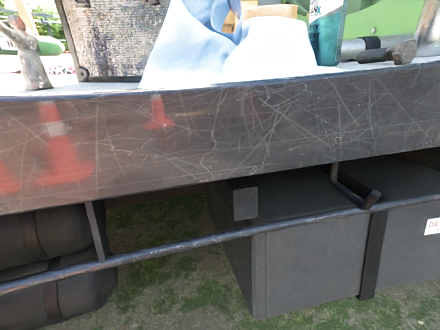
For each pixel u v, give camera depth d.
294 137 0.381
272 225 0.442
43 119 0.295
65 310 0.898
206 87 0.327
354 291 0.786
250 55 0.434
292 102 0.361
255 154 0.374
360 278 0.773
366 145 0.417
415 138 0.435
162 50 0.413
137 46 0.454
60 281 0.889
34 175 0.312
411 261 0.799
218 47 0.447
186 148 0.346
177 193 1.230
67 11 0.459
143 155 0.335
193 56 0.435
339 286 0.763
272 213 0.666
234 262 0.835
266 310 0.720
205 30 0.416
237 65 0.428
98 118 0.308
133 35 0.449
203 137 0.346
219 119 0.343
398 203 0.493
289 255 0.678
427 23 0.592
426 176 0.813
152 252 0.400
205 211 1.941
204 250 1.579
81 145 0.313
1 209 0.317
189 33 0.407
